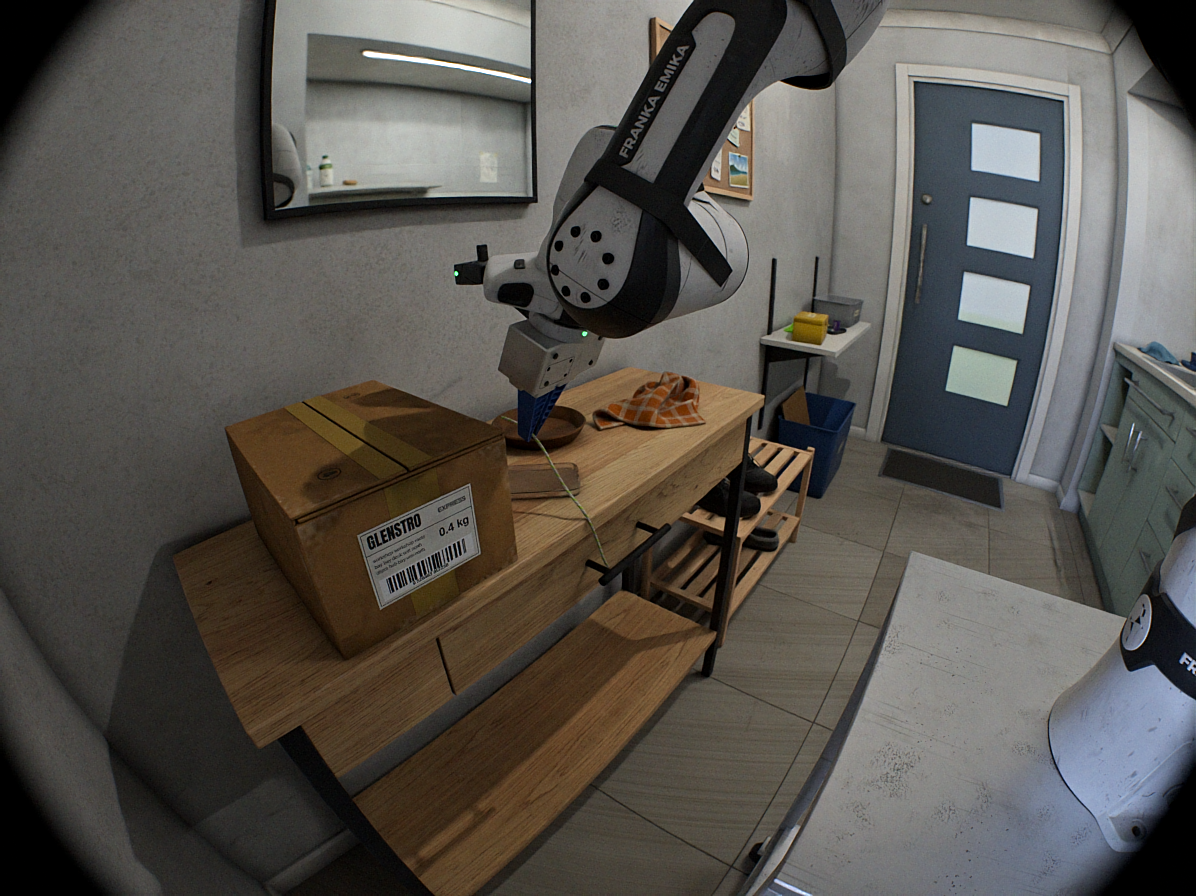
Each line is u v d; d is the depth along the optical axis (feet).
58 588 1.139
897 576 5.257
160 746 1.508
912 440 8.380
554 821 2.920
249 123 1.396
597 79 2.773
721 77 0.753
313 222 1.764
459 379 2.625
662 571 5.021
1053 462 6.609
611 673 3.541
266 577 1.474
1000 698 0.895
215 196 1.401
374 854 1.379
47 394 1.050
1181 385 2.879
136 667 1.432
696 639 3.843
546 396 1.765
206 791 1.703
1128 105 3.502
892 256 7.466
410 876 1.564
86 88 0.826
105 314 1.183
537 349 1.495
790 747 3.405
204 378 1.568
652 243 0.921
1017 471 7.100
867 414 8.753
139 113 1.036
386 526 1.204
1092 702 0.660
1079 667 0.900
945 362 7.560
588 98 2.767
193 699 1.667
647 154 0.869
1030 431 6.742
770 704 3.840
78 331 1.110
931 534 5.976
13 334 0.894
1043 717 0.804
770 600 5.084
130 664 1.408
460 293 2.482
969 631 1.124
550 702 3.285
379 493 1.170
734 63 0.736
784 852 2.067
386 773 2.757
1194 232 3.461
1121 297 4.702
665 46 0.795
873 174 7.181
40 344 0.993
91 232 1.053
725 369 5.364
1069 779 0.620
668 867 2.570
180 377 1.486
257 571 1.498
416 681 1.430
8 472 0.946
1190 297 3.829
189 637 1.648
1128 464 3.916
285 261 1.720
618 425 2.688
